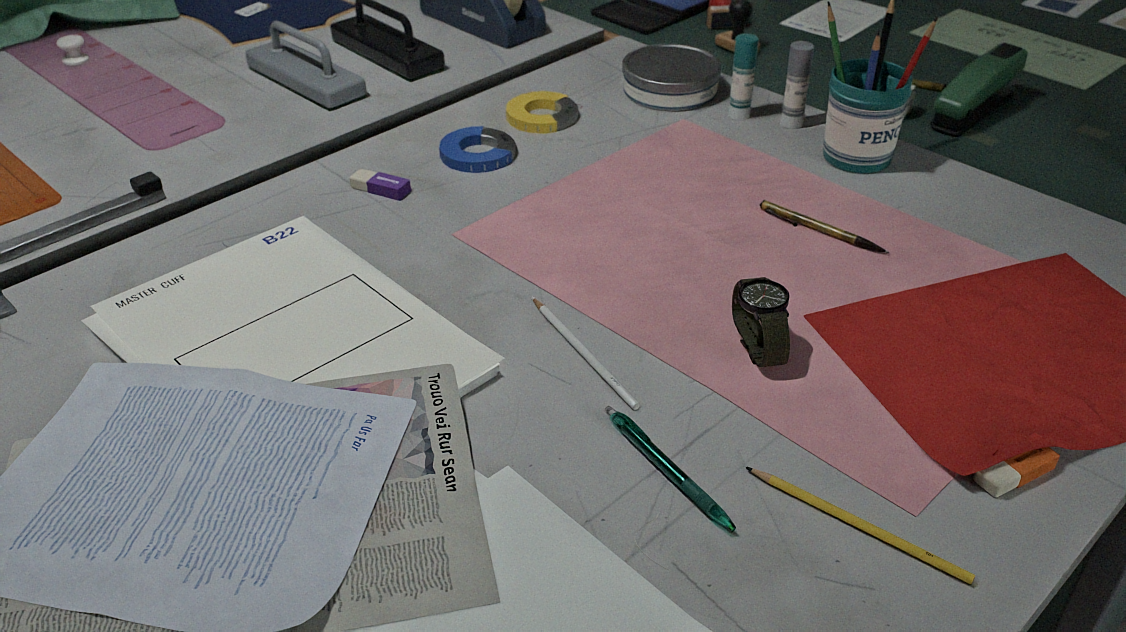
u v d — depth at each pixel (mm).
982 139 1167
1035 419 769
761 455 745
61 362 836
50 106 1214
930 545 677
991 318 867
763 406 784
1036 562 665
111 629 629
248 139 1142
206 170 1087
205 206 1029
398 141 1134
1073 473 727
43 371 828
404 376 794
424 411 764
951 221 992
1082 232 975
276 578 656
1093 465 733
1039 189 1078
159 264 948
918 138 1170
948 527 689
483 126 1133
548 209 1015
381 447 735
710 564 667
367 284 893
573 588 649
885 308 879
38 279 931
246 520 687
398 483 716
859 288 905
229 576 658
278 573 658
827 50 1369
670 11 1458
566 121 1149
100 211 1000
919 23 1441
